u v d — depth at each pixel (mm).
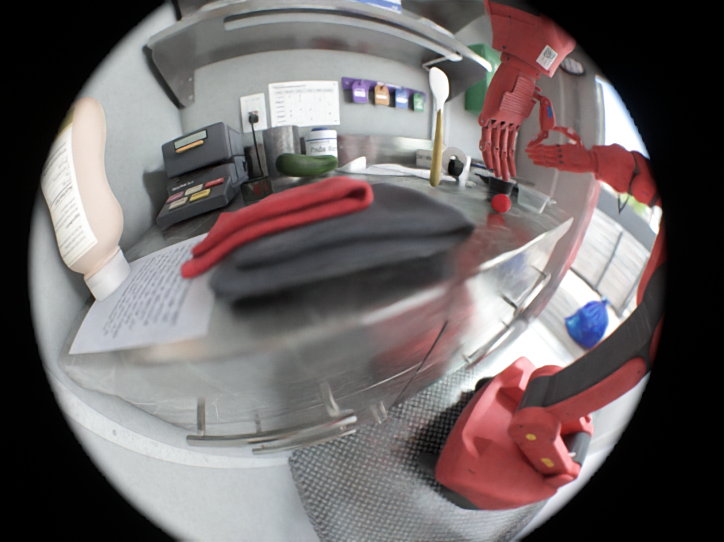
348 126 489
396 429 613
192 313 67
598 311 499
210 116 321
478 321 236
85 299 61
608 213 602
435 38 196
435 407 670
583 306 666
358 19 164
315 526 216
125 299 70
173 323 61
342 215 105
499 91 102
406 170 362
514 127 144
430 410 662
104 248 60
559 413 137
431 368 281
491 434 327
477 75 308
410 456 499
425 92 470
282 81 340
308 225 97
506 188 267
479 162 732
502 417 360
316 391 151
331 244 78
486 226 135
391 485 398
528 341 831
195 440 78
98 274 57
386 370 181
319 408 192
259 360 59
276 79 330
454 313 102
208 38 118
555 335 786
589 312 579
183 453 112
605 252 746
